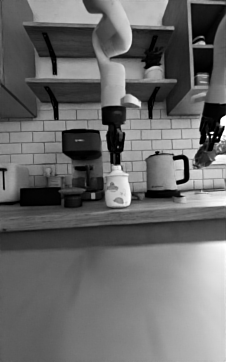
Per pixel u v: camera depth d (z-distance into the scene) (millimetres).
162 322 68
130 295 85
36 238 403
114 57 1026
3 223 381
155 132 1043
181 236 431
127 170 1026
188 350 56
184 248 140
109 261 123
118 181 444
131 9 1047
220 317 69
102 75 394
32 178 981
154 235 426
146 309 75
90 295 86
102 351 57
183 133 1057
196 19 854
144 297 83
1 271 115
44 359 55
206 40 943
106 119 418
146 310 75
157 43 936
